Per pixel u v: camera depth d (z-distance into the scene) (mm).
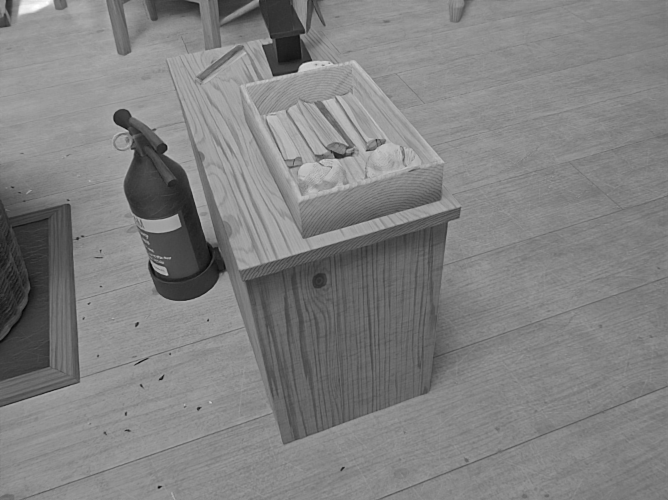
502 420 912
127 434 930
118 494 861
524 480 843
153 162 918
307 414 868
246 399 964
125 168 1454
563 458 863
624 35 1820
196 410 954
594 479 839
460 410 928
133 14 2154
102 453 909
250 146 781
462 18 1974
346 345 787
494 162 1389
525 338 1021
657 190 1284
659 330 1017
